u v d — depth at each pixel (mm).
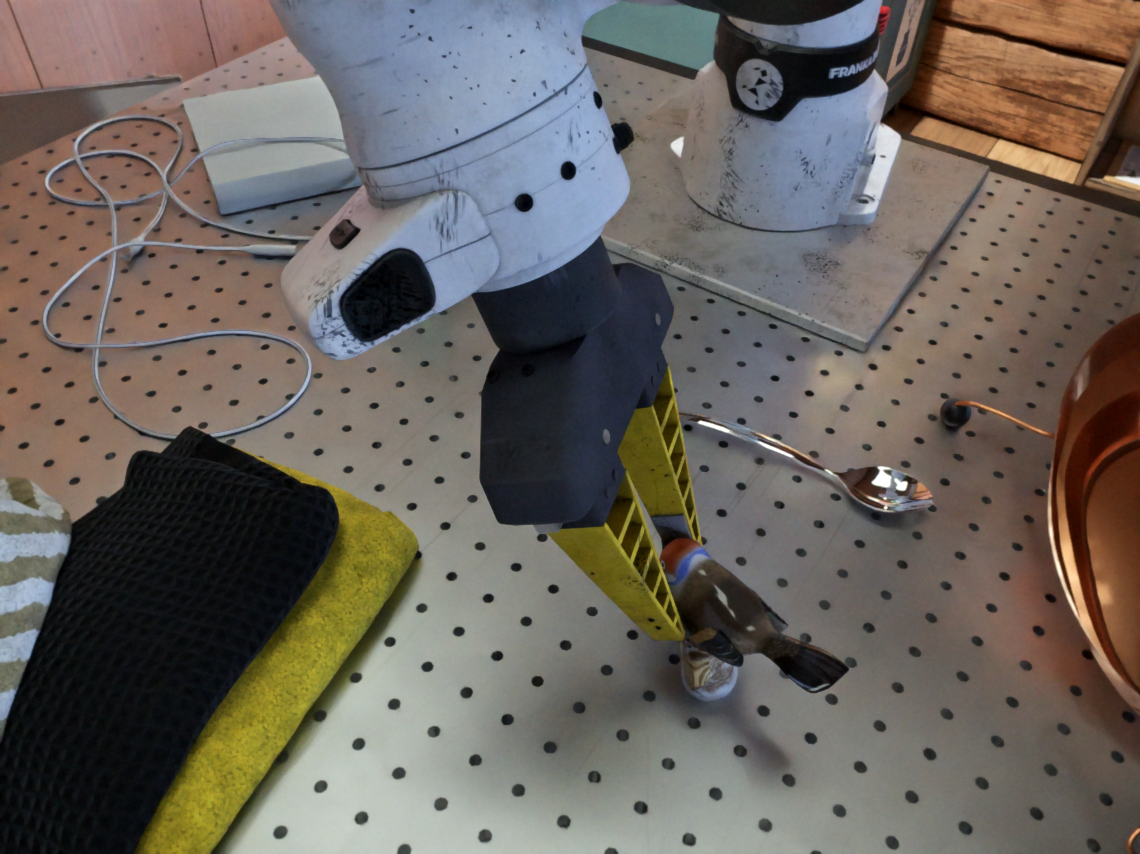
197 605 434
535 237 302
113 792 383
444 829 416
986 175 813
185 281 694
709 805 426
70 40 2080
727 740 448
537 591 506
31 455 568
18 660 412
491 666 474
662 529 451
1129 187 2149
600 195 310
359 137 297
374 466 568
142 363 629
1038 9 2276
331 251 316
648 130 848
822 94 668
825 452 584
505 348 352
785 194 720
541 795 427
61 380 616
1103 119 2090
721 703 462
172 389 612
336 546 483
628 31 1601
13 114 1838
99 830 376
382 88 281
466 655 478
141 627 426
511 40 280
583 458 326
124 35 2179
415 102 280
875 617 499
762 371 637
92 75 2157
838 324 656
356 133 298
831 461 579
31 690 413
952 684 472
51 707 405
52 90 1842
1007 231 765
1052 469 490
